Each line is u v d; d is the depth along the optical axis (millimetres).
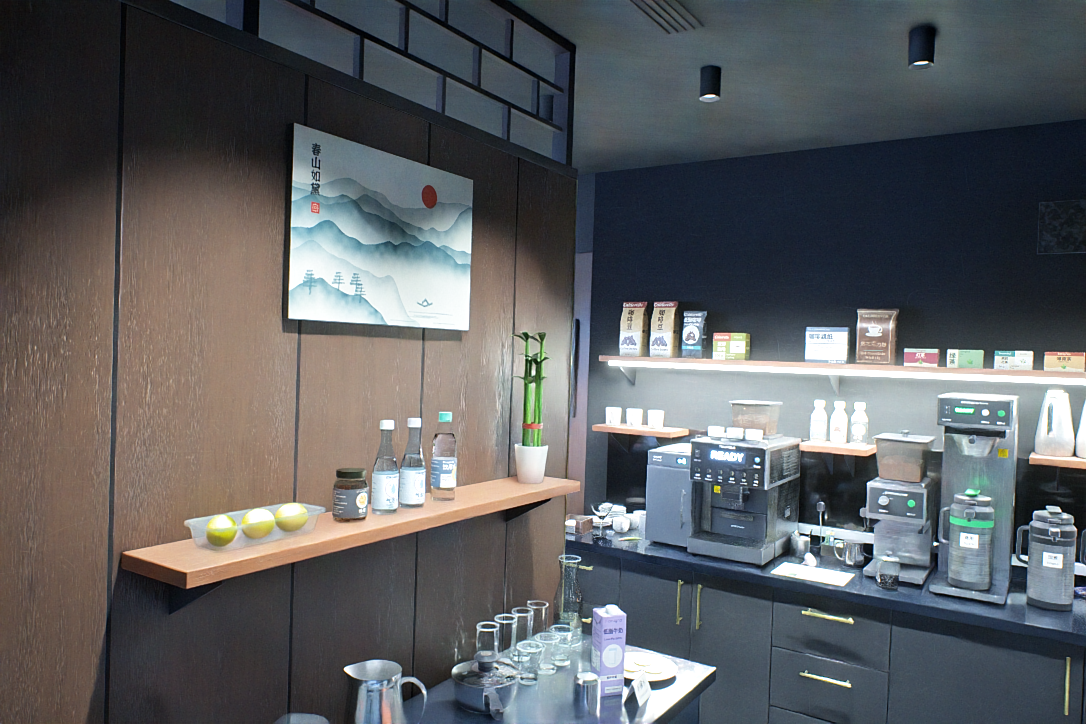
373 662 1817
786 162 4014
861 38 2582
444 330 2167
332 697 1877
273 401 1705
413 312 2029
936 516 3622
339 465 1869
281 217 1705
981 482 3276
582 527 3961
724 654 3457
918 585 3271
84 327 1371
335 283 1809
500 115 3559
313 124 1768
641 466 4438
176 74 1494
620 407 4526
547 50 2775
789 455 3722
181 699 1550
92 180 1373
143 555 1419
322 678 1849
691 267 4293
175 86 1493
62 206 1333
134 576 1462
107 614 1424
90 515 1391
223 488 1611
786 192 4014
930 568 3436
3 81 1253
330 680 1870
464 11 2478
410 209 2006
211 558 1415
